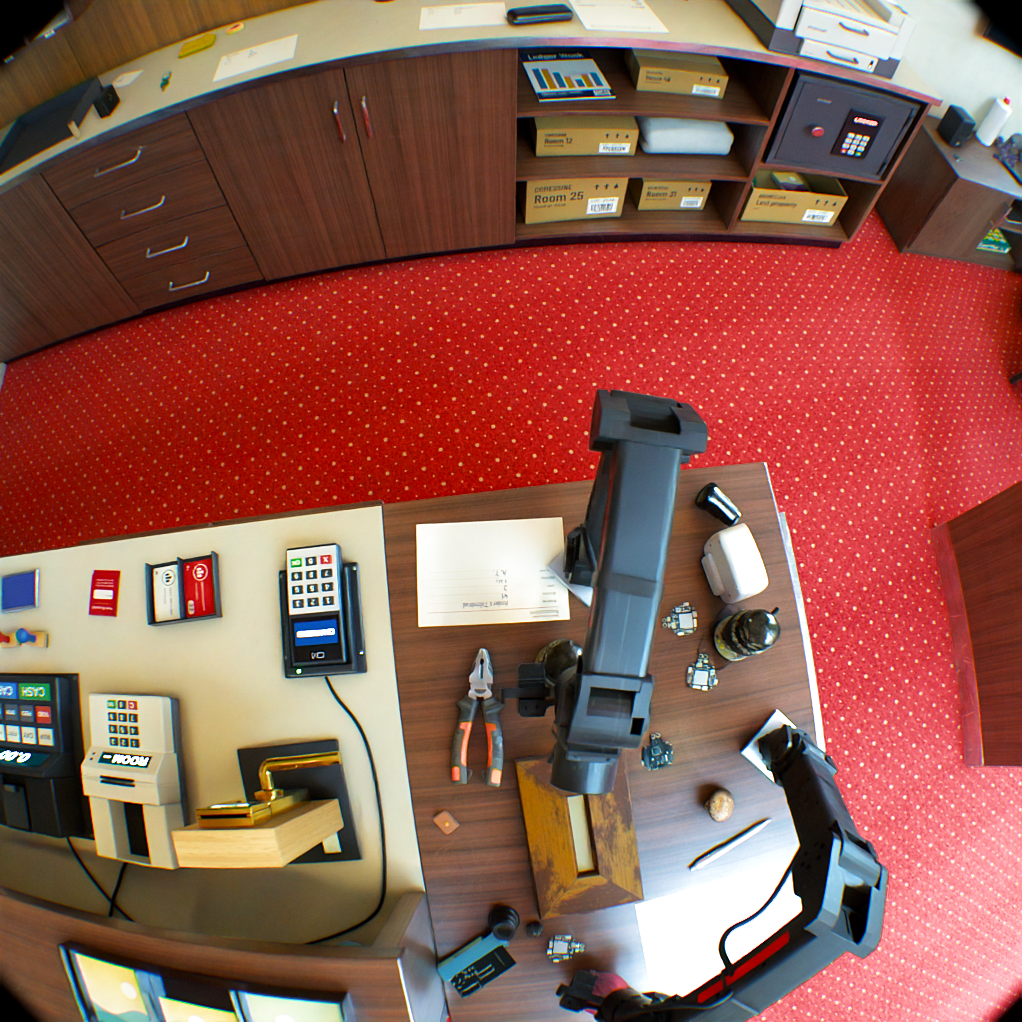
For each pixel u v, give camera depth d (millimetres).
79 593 884
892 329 1945
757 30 1141
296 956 468
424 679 862
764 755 803
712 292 1955
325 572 861
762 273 1989
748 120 1410
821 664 1610
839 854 447
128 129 1087
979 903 1347
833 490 1759
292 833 594
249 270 1775
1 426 1813
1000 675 1366
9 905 445
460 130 1395
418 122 1347
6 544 1679
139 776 714
